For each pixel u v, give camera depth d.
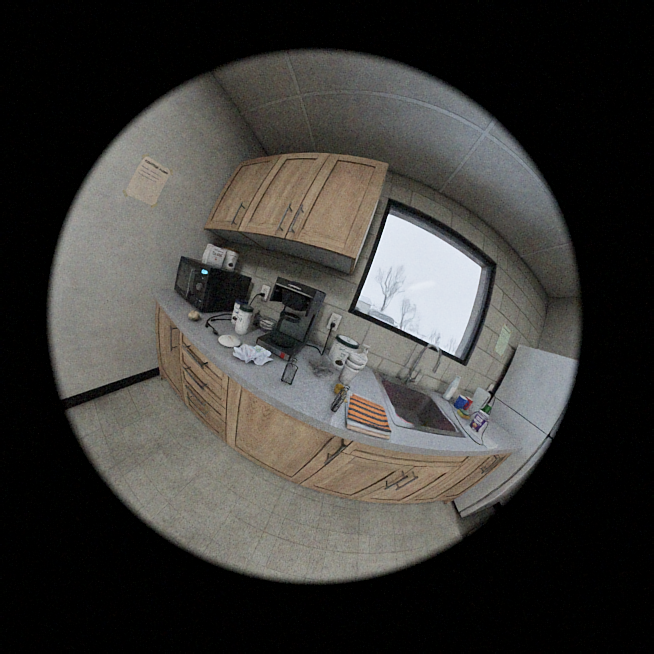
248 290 1.055
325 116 0.363
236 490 0.350
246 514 0.234
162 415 0.498
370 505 0.390
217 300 0.718
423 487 0.290
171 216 0.505
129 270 0.382
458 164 0.297
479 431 0.300
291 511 0.324
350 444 0.357
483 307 0.640
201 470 0.359
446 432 0.325
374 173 0.462
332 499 0.442
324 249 0.581
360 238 0.527
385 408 0.462
